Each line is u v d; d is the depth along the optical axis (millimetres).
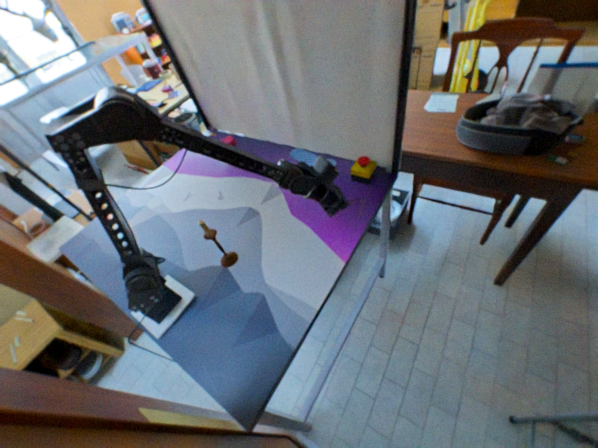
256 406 568
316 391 1031
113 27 3682
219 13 879
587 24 2734
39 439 253
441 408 1090
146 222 1029
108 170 2908
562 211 904
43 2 2389
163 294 704
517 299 1292
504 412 1045
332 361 1087
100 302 1307
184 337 699
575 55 2539
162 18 1036
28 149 3347
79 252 994
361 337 1322
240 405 575
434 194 1805
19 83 2450
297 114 1015
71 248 1018
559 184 830
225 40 945
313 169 711
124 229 549
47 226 1570
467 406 1078
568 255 1377
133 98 428
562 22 2821
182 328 716
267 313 696
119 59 3333
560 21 2823
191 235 935
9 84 2508
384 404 1135
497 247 1479
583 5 2668
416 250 1565
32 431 257
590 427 974
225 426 624
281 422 751
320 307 685
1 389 261
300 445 1046
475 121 919
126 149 2712
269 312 696
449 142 1003
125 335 1476
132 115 410
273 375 599
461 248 1518
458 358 1187
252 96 1080
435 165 1025
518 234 1504
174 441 425
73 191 1762
